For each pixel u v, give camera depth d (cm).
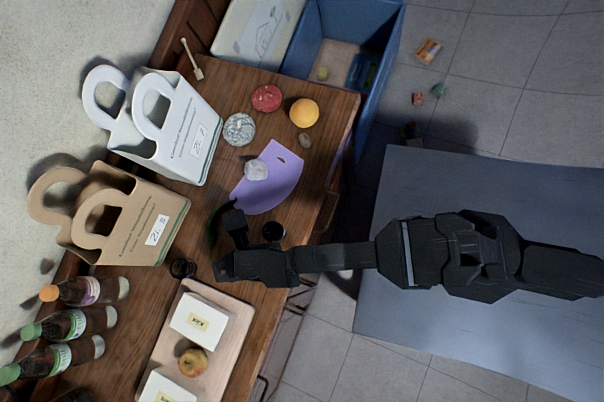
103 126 72.2
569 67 162.3
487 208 84.1
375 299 86.3
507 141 162.1
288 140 91.0
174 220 89.9
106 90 84.8
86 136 84.0
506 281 79.7
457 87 171.7
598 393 74.8
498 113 165.1
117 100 88.9
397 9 147.5
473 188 85.6
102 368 91.8
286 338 127.8
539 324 77.8
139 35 88.4
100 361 92.2
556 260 74.5
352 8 157.0
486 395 147.0
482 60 171.2
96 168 75.7
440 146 168.6
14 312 82.4
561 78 162.1
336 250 55.6
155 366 86.7
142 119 65.9
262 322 84.3
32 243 80.2
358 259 53.8
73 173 70.7
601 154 153.6
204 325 80.5
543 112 160.9
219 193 92.9
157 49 93.6
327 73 179.2
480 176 85.7
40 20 66.8
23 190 74.1
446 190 87.0
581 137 156.1
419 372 153.8
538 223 81.1
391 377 156.0
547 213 81.0
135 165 93.9
